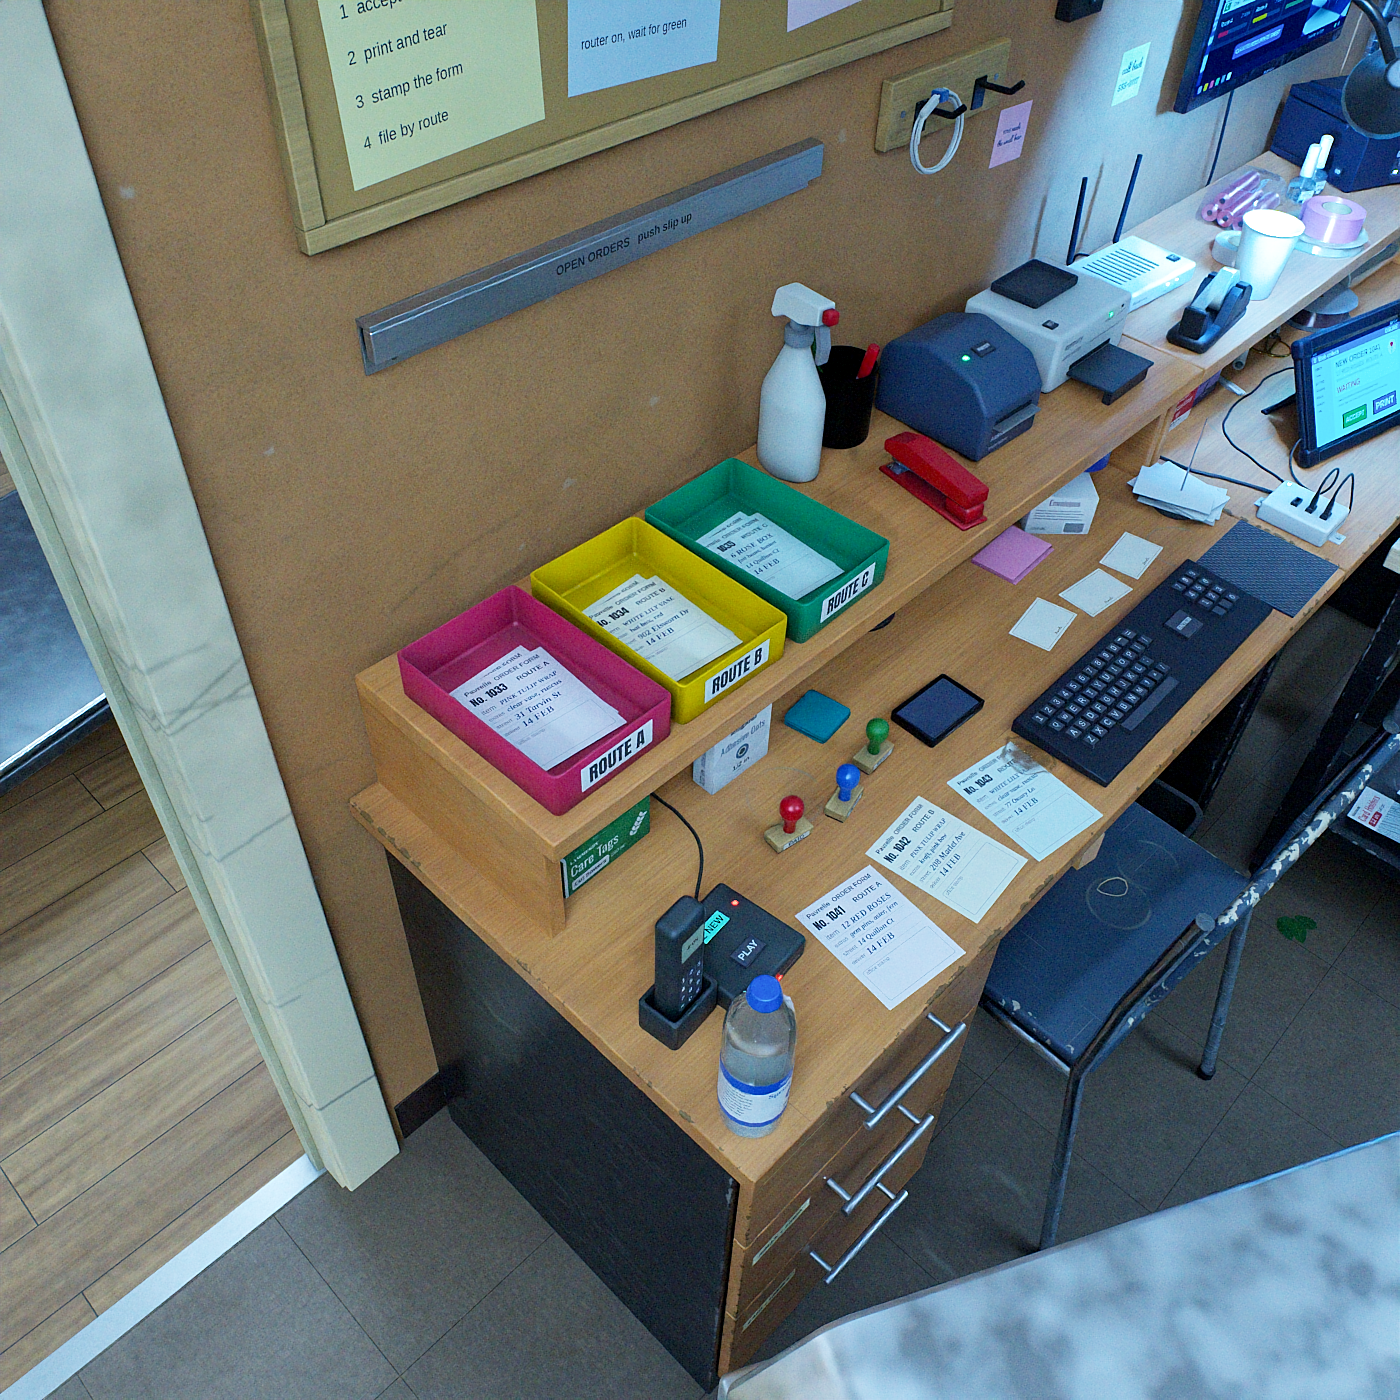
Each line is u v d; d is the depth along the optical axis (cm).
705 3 116.4
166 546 104.0
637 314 133.7
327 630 124.6
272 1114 192.7
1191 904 169.9
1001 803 141.5
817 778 143.4
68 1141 188.5
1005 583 169.0
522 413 128.8
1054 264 175.2
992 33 153.9
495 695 123.8
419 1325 171.8
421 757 127.1
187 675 112.7
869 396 152.9
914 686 154.5
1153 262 188.1
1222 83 194.5
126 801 235.4
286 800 130.7
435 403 119.6
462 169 106.5
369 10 93.0
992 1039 205.5
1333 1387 79.7
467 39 100.3
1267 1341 81.7
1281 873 130.4
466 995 151.9
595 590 135.7
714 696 123.3
